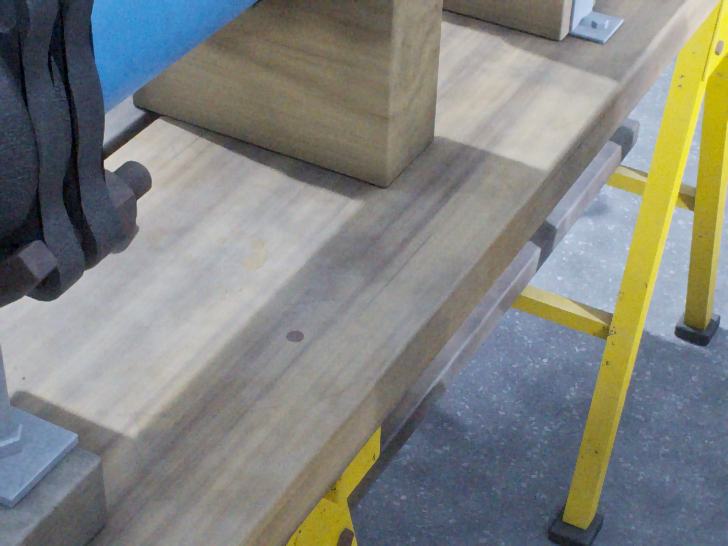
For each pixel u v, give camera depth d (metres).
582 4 1.158
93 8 0.717
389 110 0.953
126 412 0.816
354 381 0.840
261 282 0.909
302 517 0.808
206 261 0.924
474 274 0.938
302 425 0.812
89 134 0.696
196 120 1.039
